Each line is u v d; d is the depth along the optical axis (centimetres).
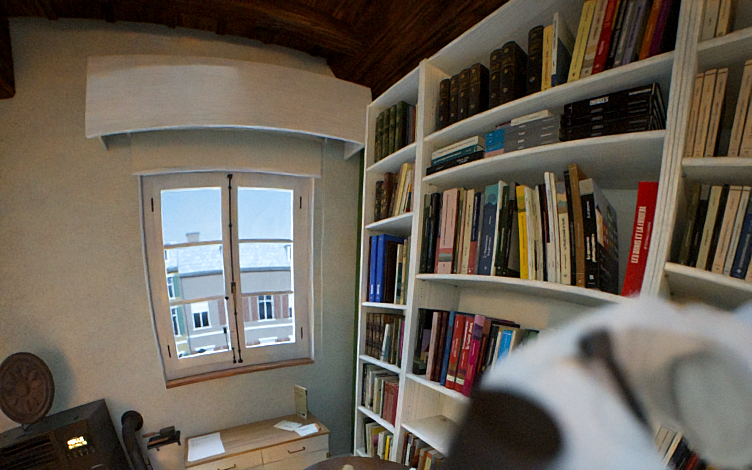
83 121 44.5
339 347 192.5
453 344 89.5
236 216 118.9
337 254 154.4
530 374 10.1
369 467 106.2
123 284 104.7
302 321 176.7
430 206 73.7
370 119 73.0
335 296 170.3
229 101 59.3
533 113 34.2
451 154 57.2
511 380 10.7
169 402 152.4
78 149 51.7
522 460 6.2
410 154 71.1
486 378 12.1
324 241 145.9
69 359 106.2
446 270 79.7
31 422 90.9
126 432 130.1
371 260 110.9
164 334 136.8
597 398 8.1
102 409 118.0
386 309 134.7
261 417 191.1
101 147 57.3
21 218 54.4
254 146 92.8
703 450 8.1
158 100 47.0
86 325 103.7
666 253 27.4
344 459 110.2
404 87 54.4
